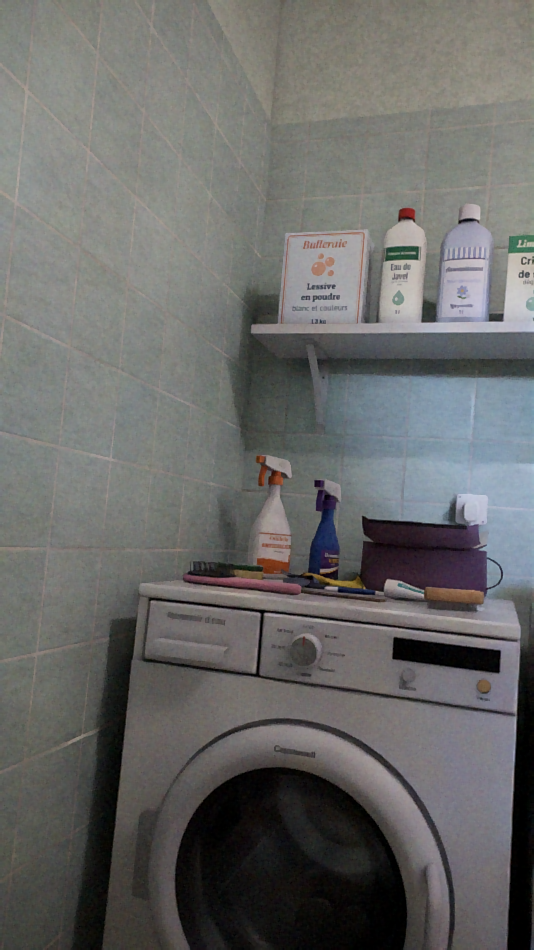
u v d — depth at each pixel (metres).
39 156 1.011
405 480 1.730
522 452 1.659
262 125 1.849
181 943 1.095
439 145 1.785
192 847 1.126
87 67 1.110
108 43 1.161
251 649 1.148
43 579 1.070
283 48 1.939
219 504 1.711
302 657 1.102
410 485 1.726
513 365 1.684
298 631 1.129
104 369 1.196
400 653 1.080
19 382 0.993
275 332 1.625
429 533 1.410
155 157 1.324
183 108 1.422
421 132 1.801
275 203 1.897
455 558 1.429
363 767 1.046
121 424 1.258
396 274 1.593
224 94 1.609
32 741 1.069
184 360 1.485
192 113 1.461
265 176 1.891
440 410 1.722
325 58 1.902
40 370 1.035
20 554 1.016
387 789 1.033
